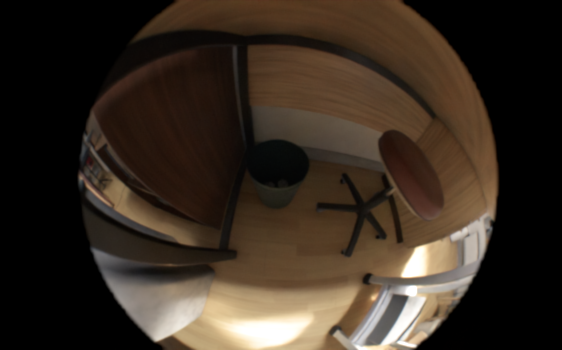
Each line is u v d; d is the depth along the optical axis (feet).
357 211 1.810
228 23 0.229
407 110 1.127
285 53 0.884
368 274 1.416
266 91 1.323
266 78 1.166
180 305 0.419
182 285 0.564
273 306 1.170
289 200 1.897
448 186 0.765
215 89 0.966
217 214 1.519
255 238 1.775
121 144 0.166
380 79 0.923
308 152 2.641
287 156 1.955
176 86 0.449
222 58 0.801
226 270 1.401
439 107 0.404
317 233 1.929
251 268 1.498
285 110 1.877
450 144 0.667
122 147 0.177
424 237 1.111
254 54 0.876
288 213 2.078
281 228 1.921
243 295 1.213
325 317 1.056
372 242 1.865
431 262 1.303
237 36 0.525
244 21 0.254
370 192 2.523
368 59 0.745
